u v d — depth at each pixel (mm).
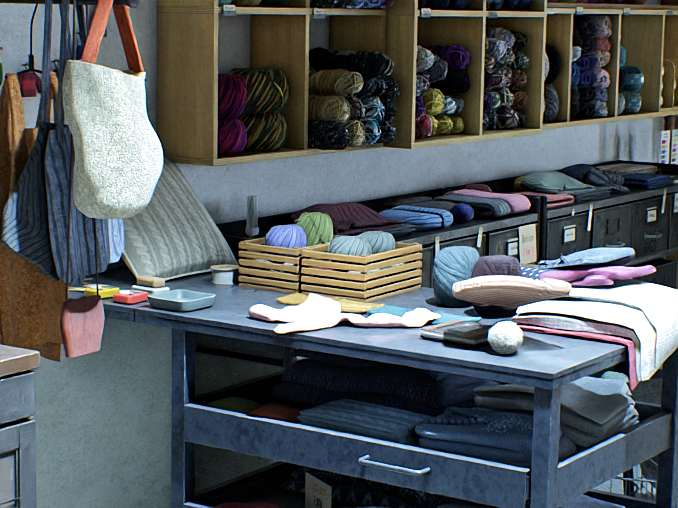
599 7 6297
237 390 3921
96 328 3515
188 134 4395
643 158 7175
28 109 4052
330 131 4688
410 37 4949
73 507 4332
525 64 5632
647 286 3643
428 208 5109
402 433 3470
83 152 3297
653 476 5194
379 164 5407
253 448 3632
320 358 3922
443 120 5257
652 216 6308
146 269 4098
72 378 4279
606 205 5954
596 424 3611
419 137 5134
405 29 4956
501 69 5519
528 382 3226
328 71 4779
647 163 6866
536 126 5690
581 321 3528
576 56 6143
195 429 3721
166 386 4603
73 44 3387
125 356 4445
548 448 3223
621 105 6503
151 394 4552
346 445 3487
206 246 4272
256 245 4062
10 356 3116
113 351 4403
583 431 3615
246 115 4589
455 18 5336
